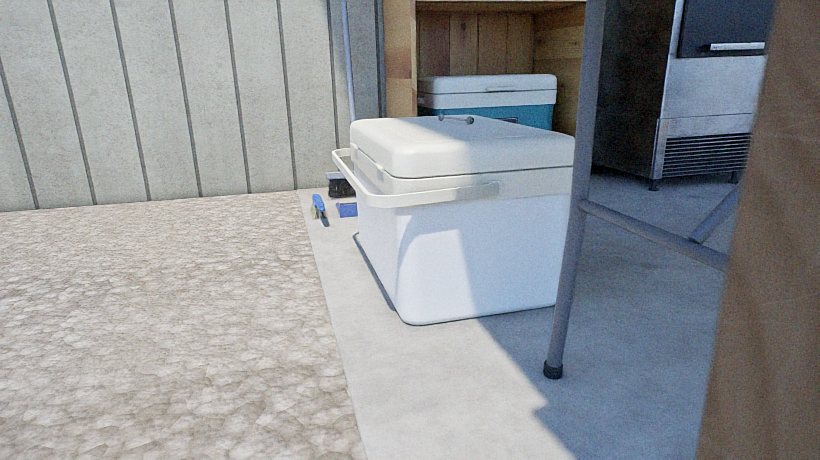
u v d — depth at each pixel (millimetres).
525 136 1070
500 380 892
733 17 1973
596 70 706
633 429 769
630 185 2283
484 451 730
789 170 103
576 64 2126
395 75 2127
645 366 926
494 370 922
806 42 98
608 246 1532
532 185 1038
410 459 718
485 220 1041
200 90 2141
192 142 2190
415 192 978
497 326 1076
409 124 1328
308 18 2169
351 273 1373
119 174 2154
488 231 1050
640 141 2165
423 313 1070
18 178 2067
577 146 742
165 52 2071
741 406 120
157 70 2082
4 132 2012
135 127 2119
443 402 837
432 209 1003
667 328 1056
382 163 1067
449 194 981
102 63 2028
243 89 2182
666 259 1422
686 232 1641
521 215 1059
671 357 953
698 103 2066
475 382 888
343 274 1368
